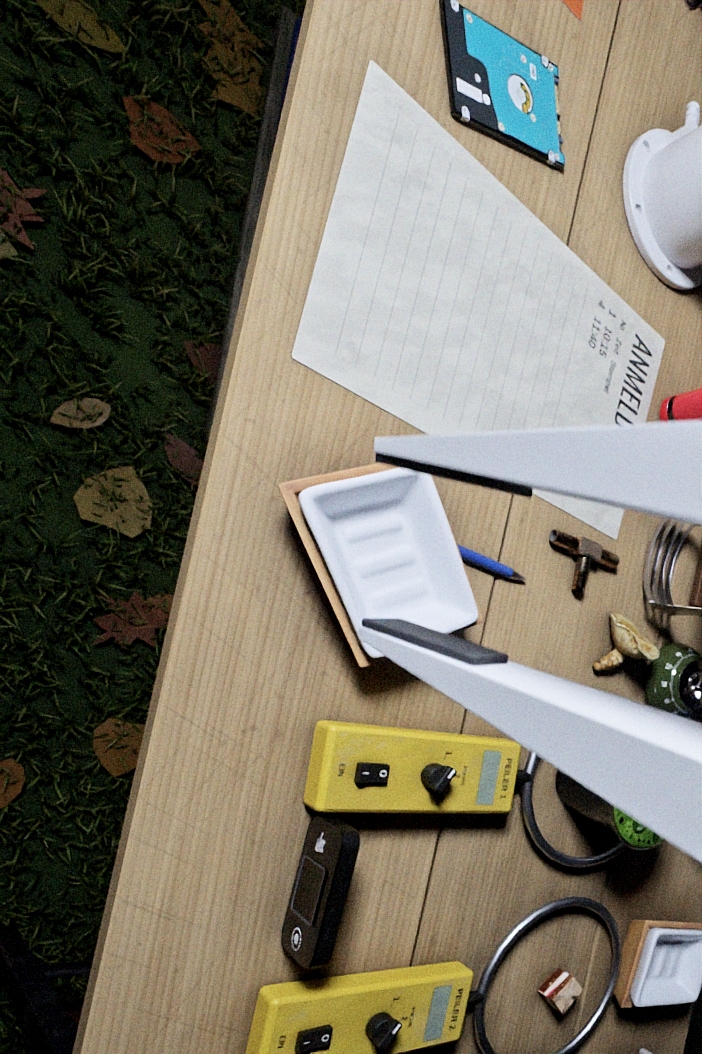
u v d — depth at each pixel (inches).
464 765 21.33
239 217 39.16
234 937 18.22
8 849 35.95
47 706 36.23
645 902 30.66
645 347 25.67
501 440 4.58
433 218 19.19
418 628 5.67
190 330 37.20
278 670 18.02
